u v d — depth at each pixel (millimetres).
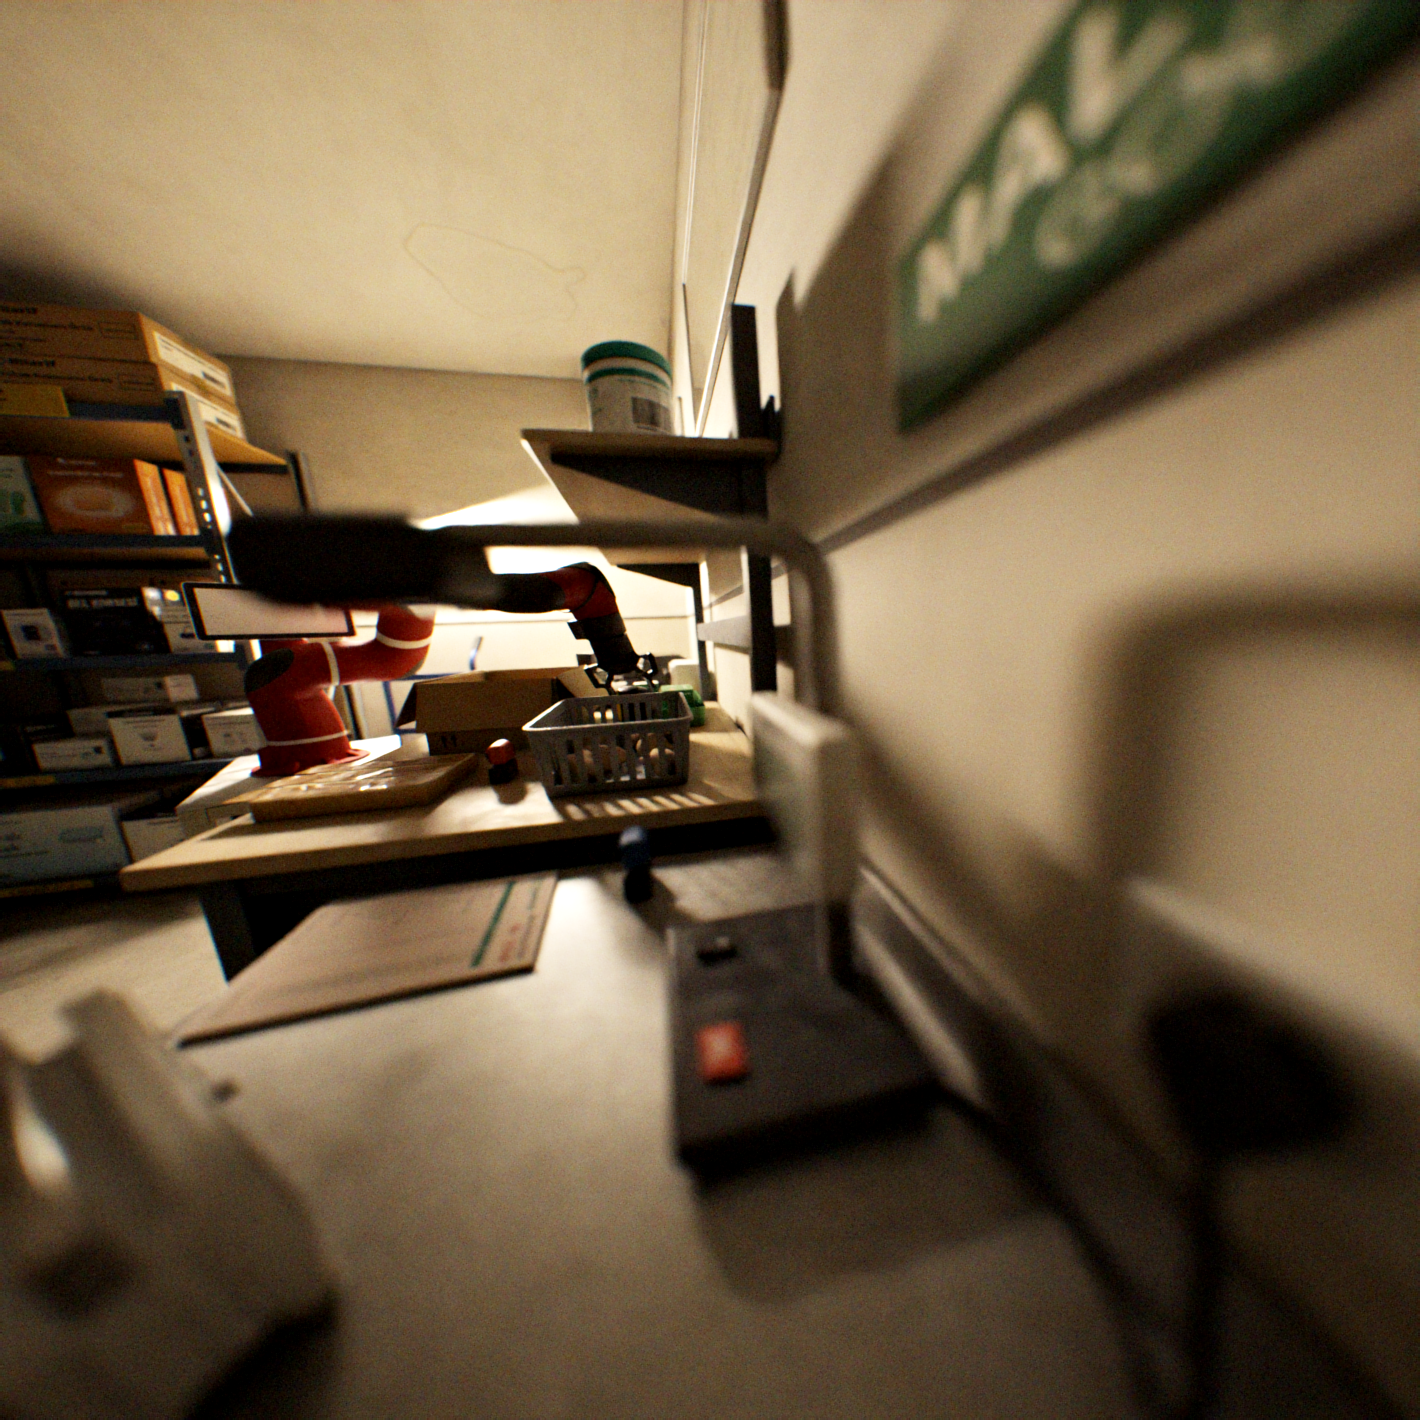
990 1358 158
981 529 228
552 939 385
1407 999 107
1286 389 117
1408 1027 102
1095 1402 149
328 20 834
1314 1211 128
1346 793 113
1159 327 143
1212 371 131
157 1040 187
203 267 1364
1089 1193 184
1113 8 137
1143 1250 163
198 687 1935
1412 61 94
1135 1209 164
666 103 985
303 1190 214
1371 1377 120
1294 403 115
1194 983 144
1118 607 164
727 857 513
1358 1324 121
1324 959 120
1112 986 182
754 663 571
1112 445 161
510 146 1060
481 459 2008
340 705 2054
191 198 1154
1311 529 115
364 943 383
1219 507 133
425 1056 281
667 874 482
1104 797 177
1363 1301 120
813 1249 187
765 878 467
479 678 1104
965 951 277
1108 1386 152
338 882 528
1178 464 142
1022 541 204
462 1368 160
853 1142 226
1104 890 181
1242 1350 135
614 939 382
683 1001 291
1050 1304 170
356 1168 222
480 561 230
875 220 293
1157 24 127
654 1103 248
